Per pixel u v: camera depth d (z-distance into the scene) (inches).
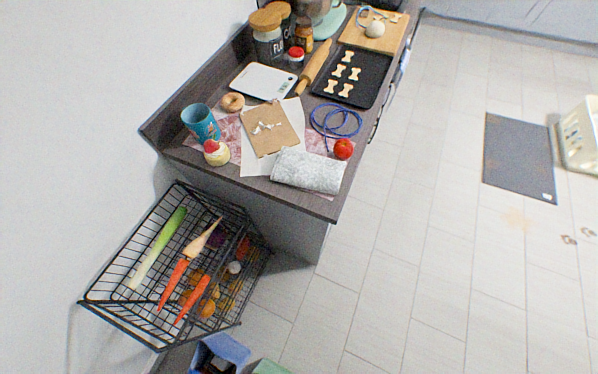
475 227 59.59
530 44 96.15
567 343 47.56
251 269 55.52
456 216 61.08
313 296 52.50
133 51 21.85
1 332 20.05
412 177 66.99
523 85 84.83
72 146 20.02
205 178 30.50
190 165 28.38
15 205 17.92
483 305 51.09
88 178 22.16
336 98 32.10
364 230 59.67
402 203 63.11
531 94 82.51
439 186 65.43
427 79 87.29
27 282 20.53
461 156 70.22
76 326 26.69
